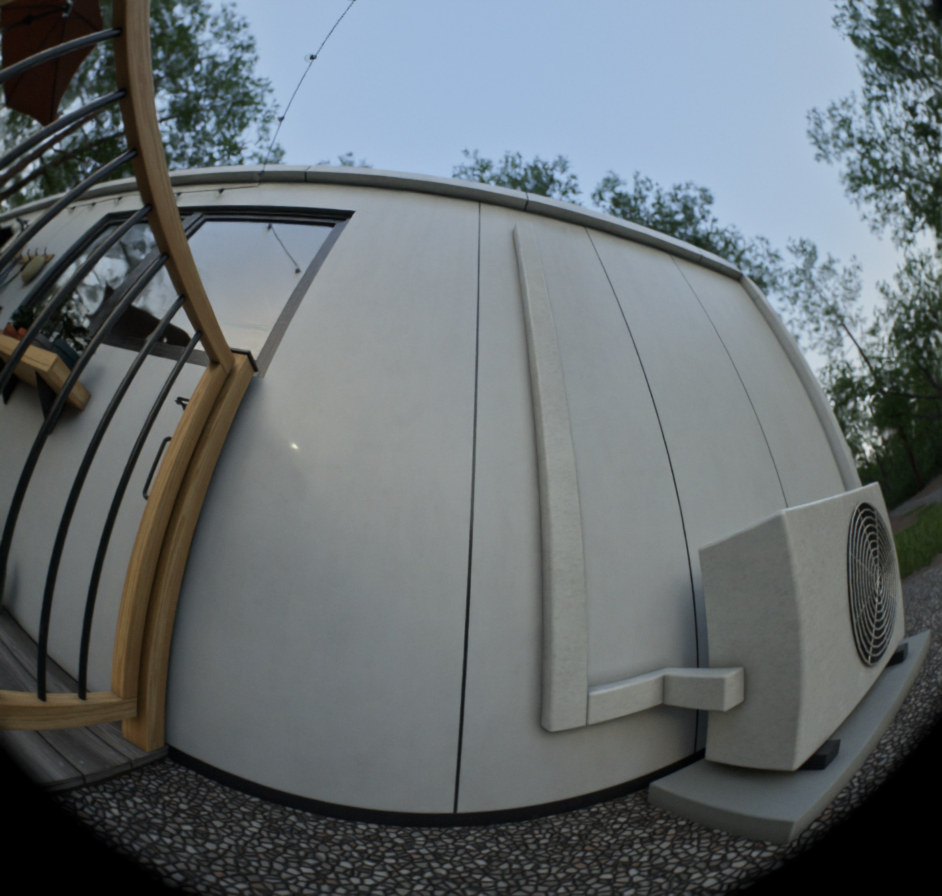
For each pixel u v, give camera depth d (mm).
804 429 1080
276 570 560
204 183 1555
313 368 891
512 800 292
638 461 869
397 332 1023
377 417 835
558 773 339
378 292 1123
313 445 755
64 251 1026
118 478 559
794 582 308
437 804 279
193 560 516
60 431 553
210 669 379
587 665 479
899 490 7996
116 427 634
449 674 490
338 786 278
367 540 644
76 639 257
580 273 1420
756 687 262
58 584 315
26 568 273
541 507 738
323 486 699
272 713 360
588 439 892
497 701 459
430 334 1040
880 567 281
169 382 502
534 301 1134
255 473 680
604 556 688
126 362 761
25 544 310
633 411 980
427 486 746
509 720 431
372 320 1038
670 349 1211
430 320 1078
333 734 363
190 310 545
